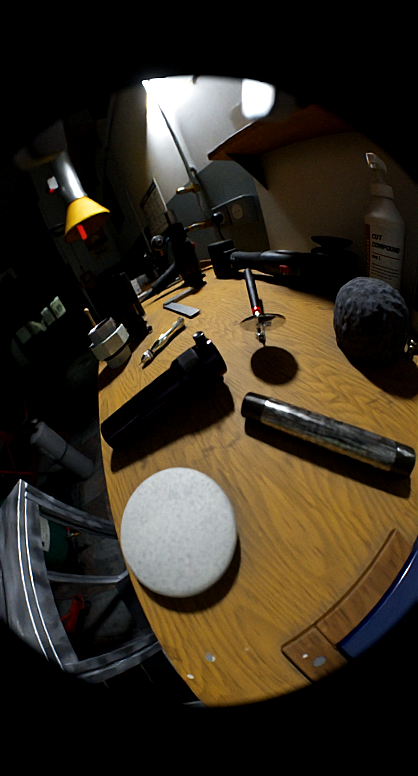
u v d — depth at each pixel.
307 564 0.063
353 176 0.097
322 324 0.191
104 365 0.331
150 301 0.564
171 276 0.520
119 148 0.467
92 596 0.581
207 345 0.150
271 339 0.203
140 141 0.358
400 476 0.057
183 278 0.551
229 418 0.151
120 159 0.568
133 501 0.104
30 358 4.996
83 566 0.733
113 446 0.152
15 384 3.208
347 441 0.083
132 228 1.308
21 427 2.828
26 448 2.083
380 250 0.105
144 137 0.324
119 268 2.780
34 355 5.215
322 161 0.118
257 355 0.192
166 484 0.106
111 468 0.156
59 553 0.628
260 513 0.095
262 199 0.307
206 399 0.175
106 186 1.061
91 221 0.656
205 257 0.762
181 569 0.068
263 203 0.315
